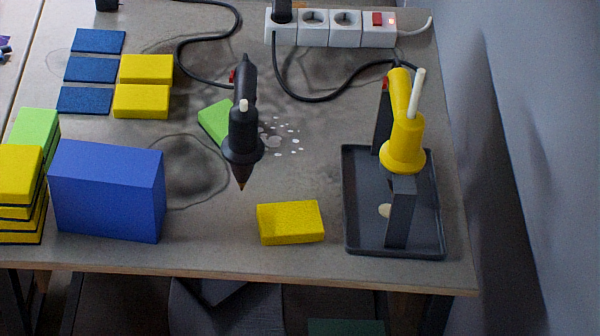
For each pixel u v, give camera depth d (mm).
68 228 1330
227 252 1307
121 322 1888
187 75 1567
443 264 1287
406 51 1598
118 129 1482
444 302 1324
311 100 1511
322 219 1345
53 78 1571
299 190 1384
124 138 1468
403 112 1210
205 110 1465
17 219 1277
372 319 1882
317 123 1481
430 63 1575
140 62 1559
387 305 1918
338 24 1589
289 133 1467
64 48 1625
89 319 1895
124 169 1252
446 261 1291
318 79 1554
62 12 1696
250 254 1304
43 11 1699
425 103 1508
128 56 1571
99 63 1586
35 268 1317
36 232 1301
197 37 1638
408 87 1279
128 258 1304
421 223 1333
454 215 1346
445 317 1351
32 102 1531
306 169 1413
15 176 1261
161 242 1322
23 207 1260
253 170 1414
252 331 1865
